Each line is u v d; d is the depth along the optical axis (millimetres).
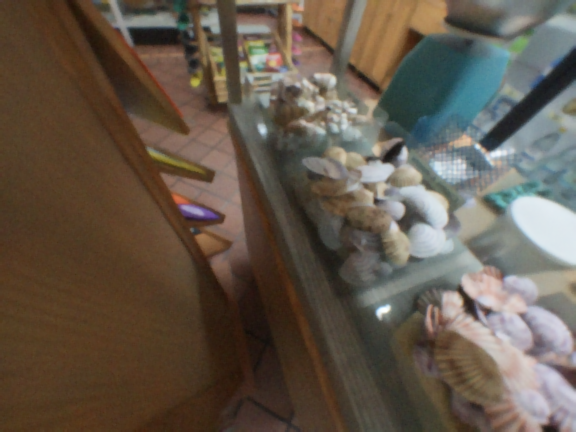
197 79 1869
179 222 385
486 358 157
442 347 171
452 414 173
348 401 195
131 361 145
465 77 376
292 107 341
